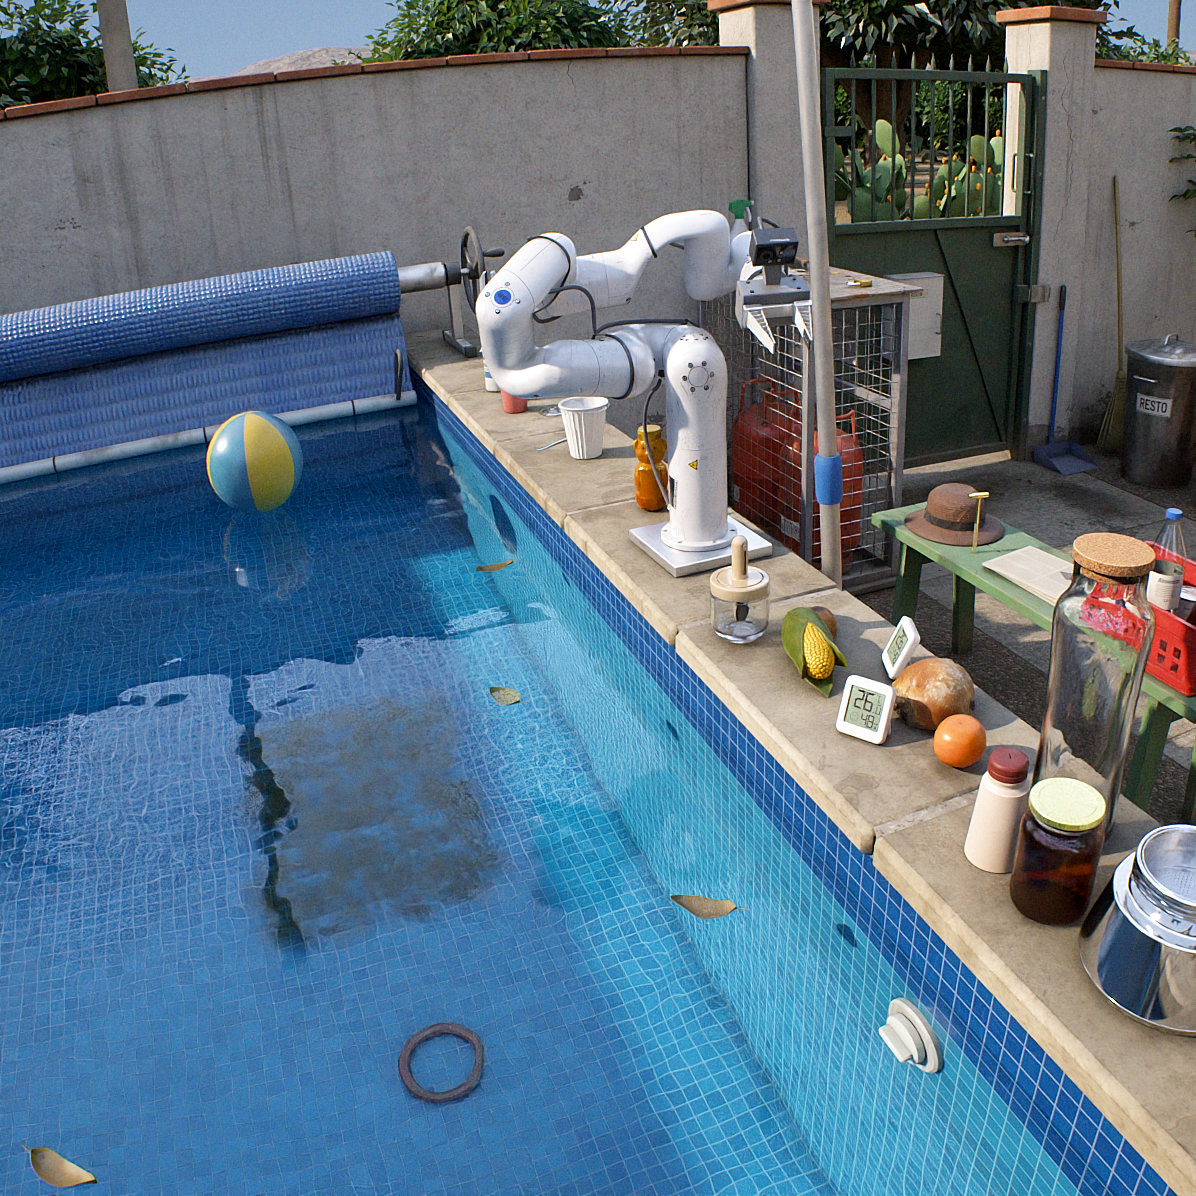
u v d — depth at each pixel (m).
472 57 3.288
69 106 2.887
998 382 4.650
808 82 1.271
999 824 0.923
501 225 3.565
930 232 4.225
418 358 3.167
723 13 3.739
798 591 1.517
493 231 3.563
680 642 1.416
